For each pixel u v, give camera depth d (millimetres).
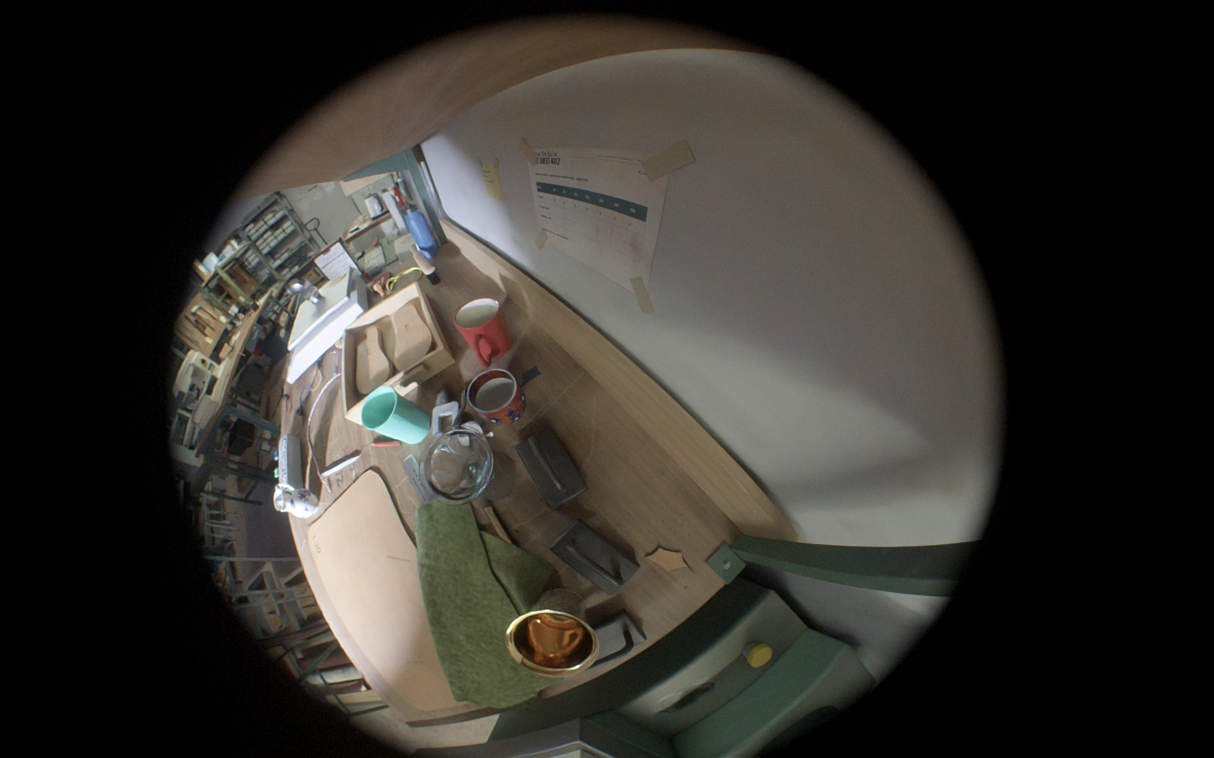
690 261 157
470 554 263
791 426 168
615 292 262
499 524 286
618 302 270
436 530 272
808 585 236
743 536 272
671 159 99
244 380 925
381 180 1191
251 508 787
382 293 506
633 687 225
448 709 120
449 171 347
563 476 307
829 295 88
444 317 476
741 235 110
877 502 103
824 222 64
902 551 55
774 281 114
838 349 101
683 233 143
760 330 147
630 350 321
